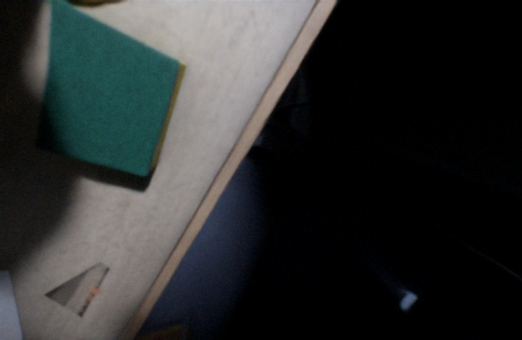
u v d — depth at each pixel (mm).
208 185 174
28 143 143
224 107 154
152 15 129
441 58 966
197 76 144
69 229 168
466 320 950
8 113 136
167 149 158
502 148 409
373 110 726
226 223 1091
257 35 141
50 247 170
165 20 131
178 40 135
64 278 182
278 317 1413
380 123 681
